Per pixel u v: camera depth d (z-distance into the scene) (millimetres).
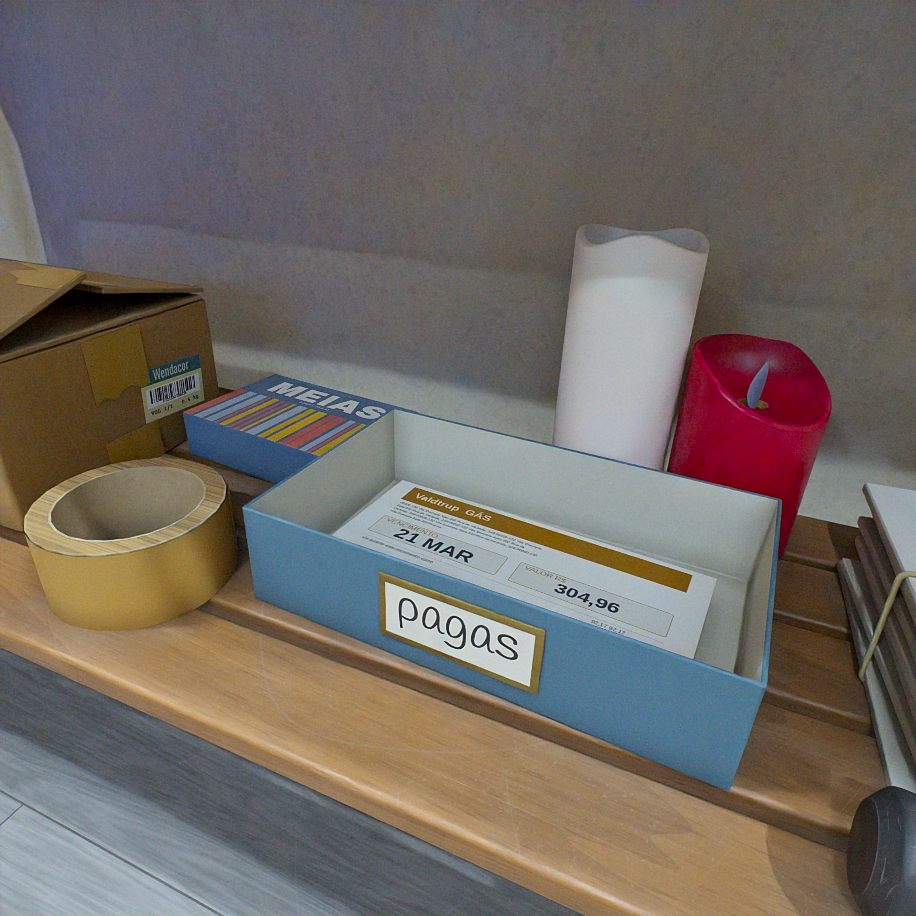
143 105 597
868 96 390
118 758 518
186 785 499
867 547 351
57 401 409
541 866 235
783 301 454
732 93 416
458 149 499
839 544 423
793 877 235
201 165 599
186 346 503
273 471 464
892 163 399
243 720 287
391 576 300
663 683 255
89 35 589
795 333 459
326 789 269
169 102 585
